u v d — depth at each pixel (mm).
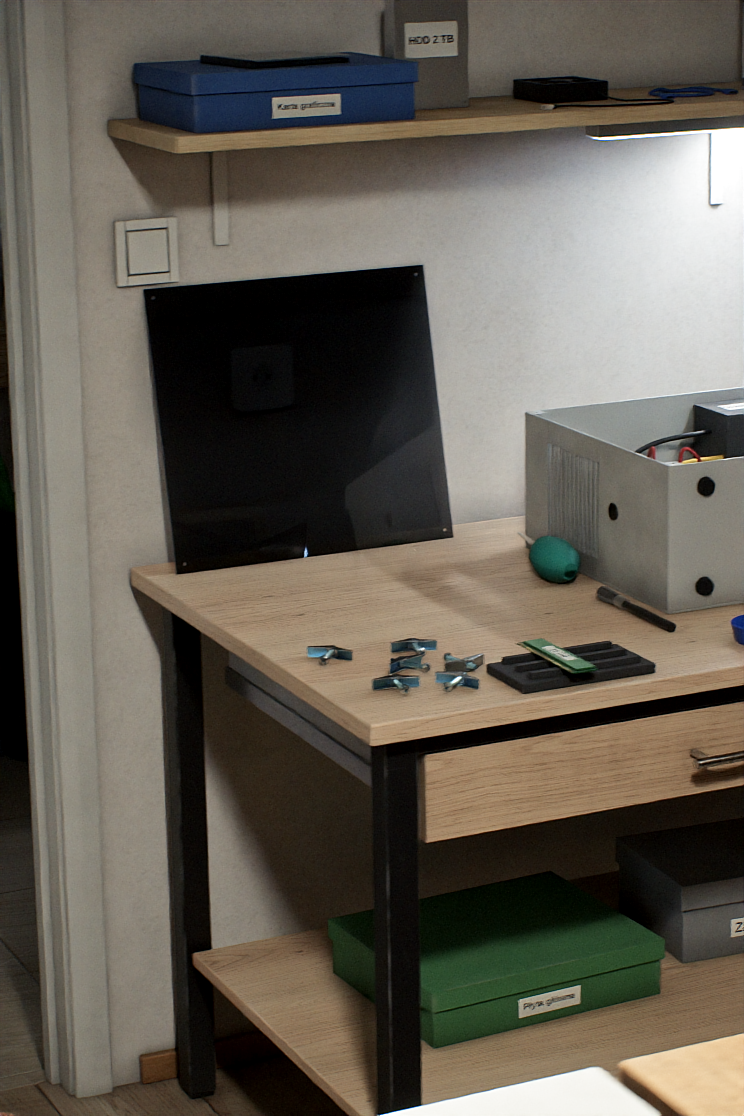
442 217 3722
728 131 3882
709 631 3286
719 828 3807
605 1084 1108
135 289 3559
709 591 3367
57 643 3612
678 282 3903
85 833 3688
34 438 3561
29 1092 3796
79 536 3588
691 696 3173
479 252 3758
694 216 3889
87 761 3665
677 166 3859
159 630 3682
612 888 3896
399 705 3029
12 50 3445
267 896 3844
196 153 3553
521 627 3316
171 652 3606
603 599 3413
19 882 4559
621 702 3093
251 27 3546
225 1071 3850
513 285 3792
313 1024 3469
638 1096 1118
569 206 3801
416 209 3703
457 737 3052
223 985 3602
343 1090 3286
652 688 3107
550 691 3069
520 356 3821
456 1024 3401
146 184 3533
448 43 3537
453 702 3036
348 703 3039
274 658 3209
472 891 3691
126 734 3696
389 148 3666
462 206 3731
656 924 3696
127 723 3693
